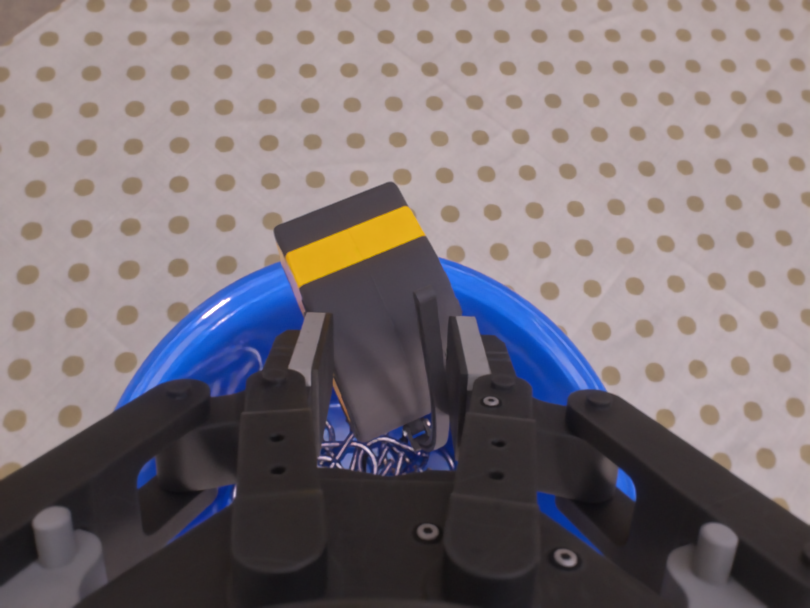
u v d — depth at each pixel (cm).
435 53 76.3
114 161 67.6
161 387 13.7
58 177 66.3
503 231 69.4
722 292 69.6
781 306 69.7
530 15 79.7
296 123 71.3
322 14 76.6
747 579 9.9
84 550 10.4
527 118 74.6
